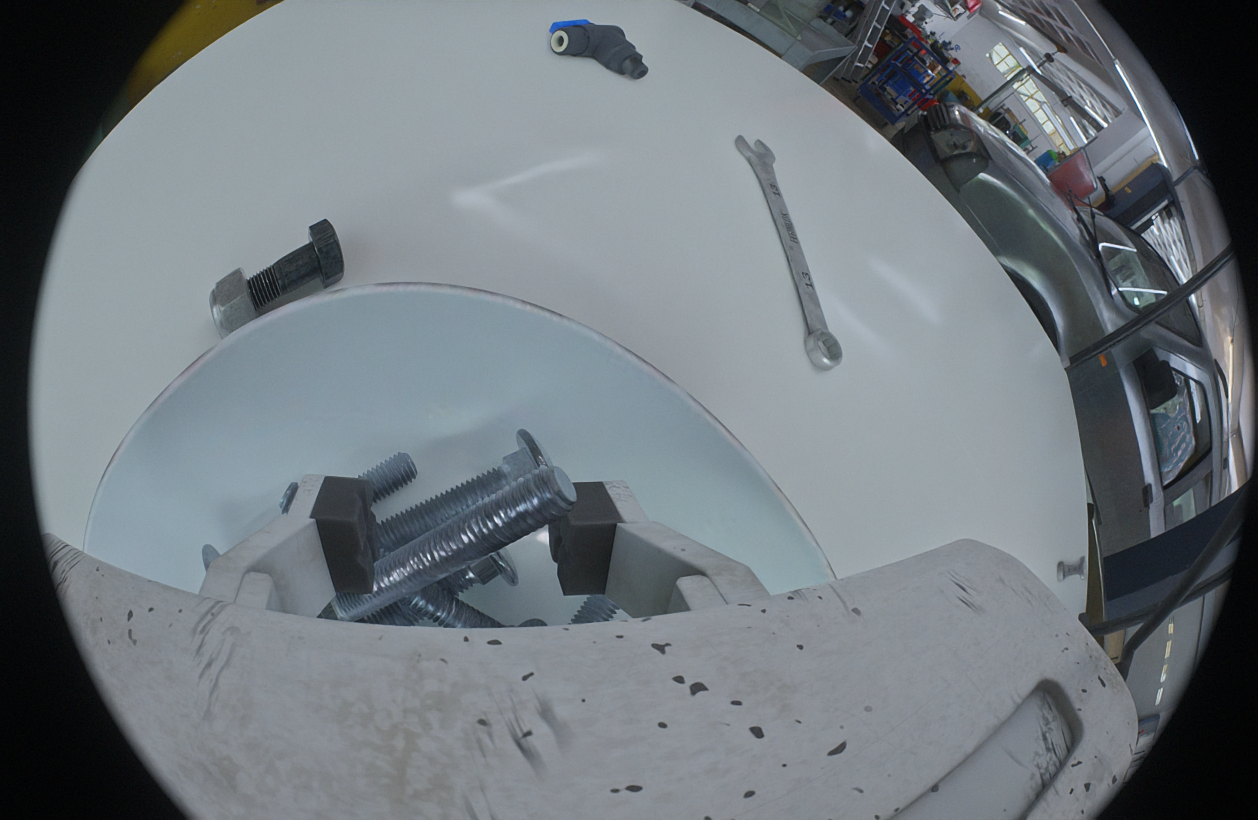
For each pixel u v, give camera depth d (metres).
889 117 3.128
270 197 0.137
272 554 0.054
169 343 0.101
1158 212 1.523
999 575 0.064
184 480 0.081
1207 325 2.166
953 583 0.062
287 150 0.146
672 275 0.210
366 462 0.125
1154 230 4.167
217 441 0.090
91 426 0.069
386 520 0.111
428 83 0.195
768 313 0.229
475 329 0.126
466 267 0.169
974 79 7.353
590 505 0.089
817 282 0.259
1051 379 0.506
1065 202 1.331
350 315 0.108
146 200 0.098
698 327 0.205
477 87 0.207
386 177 0.166
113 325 0.084
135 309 0.092
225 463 0.094
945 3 3.640
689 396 0.137
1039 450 0.378
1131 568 0.948
